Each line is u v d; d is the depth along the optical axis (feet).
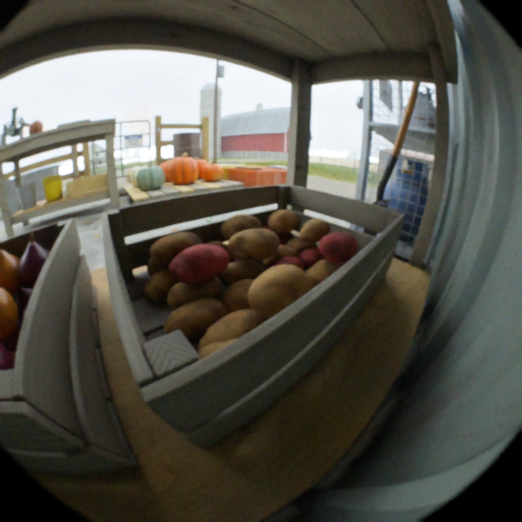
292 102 1.982
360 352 0.725
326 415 0.483
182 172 6.167
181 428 0.230
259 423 0.473
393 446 0.265
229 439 0.413
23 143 2.393
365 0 0.502
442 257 1.455
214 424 0.300
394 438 0.316
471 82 0.440
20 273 0.482
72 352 0.371
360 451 0.448
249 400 0.359
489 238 0.346
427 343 0.589
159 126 10.672
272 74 1.785
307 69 1.826
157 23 0.849
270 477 0.288
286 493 0.229
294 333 0.358
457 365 0.290
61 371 0.242
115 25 0.652
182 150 10.608
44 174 5.942
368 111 2.464
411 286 1.145
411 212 2.717
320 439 0.401
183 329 0.723
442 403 0.233
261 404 0.428
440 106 0.870
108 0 0.356
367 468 0.266
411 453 0.169
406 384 0.626
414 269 1.354
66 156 7.692
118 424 0.353
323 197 1.528
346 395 0.545
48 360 0.212
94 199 4.664
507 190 0.251
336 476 0.367
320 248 1.070
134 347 0.240
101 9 0.414
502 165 0.252
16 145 2.231
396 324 0.848
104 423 0.278
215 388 0.247
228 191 1.442
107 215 0.880
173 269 0.843
